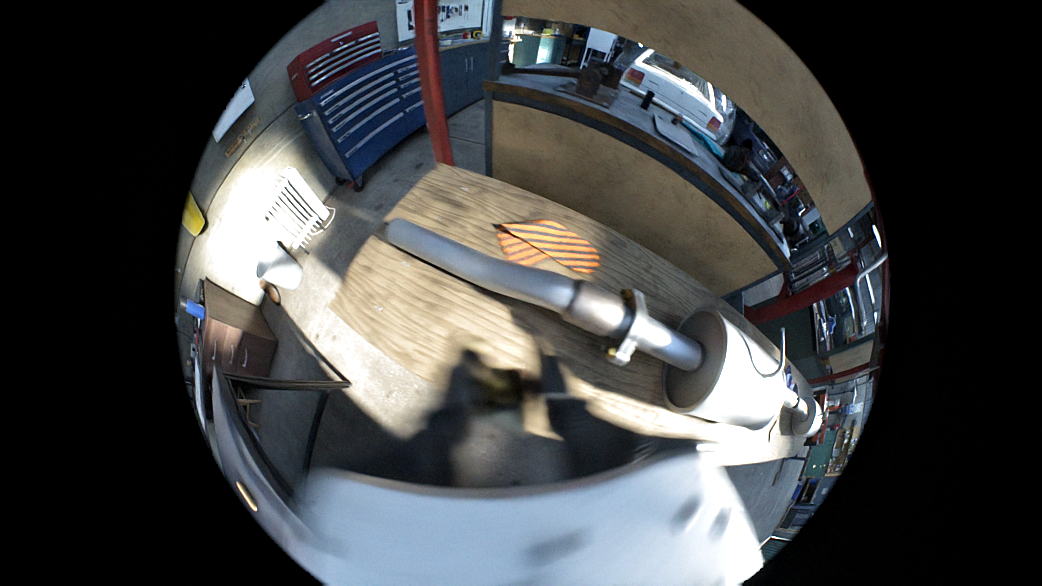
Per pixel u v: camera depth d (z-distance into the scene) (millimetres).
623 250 440
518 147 733
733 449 304
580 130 575
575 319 279
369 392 888
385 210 1273
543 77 550
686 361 273
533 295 291
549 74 467
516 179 900
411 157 1489
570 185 815
